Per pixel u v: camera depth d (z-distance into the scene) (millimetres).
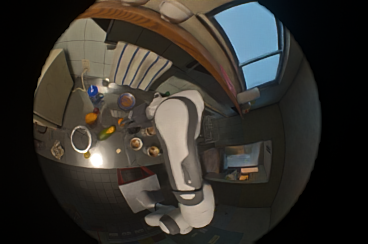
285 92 420
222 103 988
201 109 247
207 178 1943
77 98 269
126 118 313
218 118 1832
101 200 497
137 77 306
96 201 417
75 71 178
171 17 82
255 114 1240
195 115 143
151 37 222
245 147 3120
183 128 135
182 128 135
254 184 905
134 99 583
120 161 430
